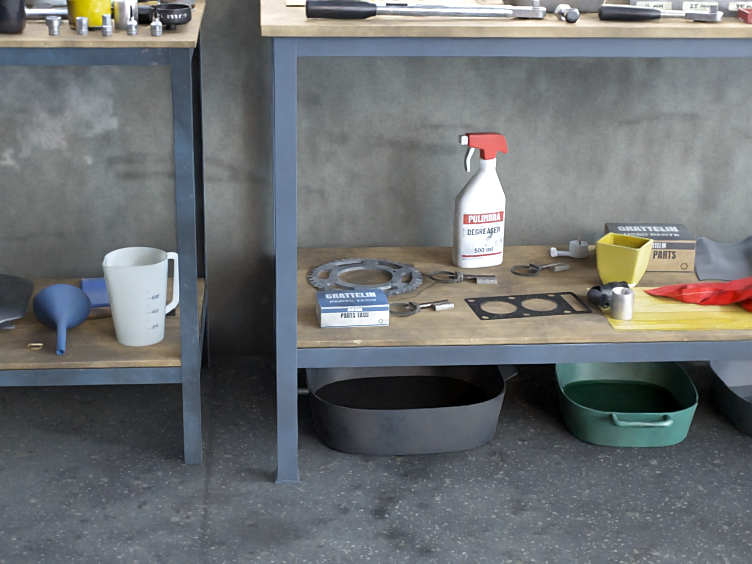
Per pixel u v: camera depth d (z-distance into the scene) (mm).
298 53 2130
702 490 2373
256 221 2804
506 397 2724
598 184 2843
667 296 2517
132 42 2166
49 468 2405
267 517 2257
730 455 2502
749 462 2477
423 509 2292
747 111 2820
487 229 2647
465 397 2662
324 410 2462
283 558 2137
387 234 2838
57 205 2755
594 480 2400
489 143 2607
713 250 2765
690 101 2802
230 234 2808
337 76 2719
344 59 2709
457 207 2634
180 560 2126
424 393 2676
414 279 2583
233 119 2729
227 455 2464
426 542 2191
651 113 2803
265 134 2745
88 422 2582
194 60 2630
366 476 2398
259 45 2685
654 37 2147
